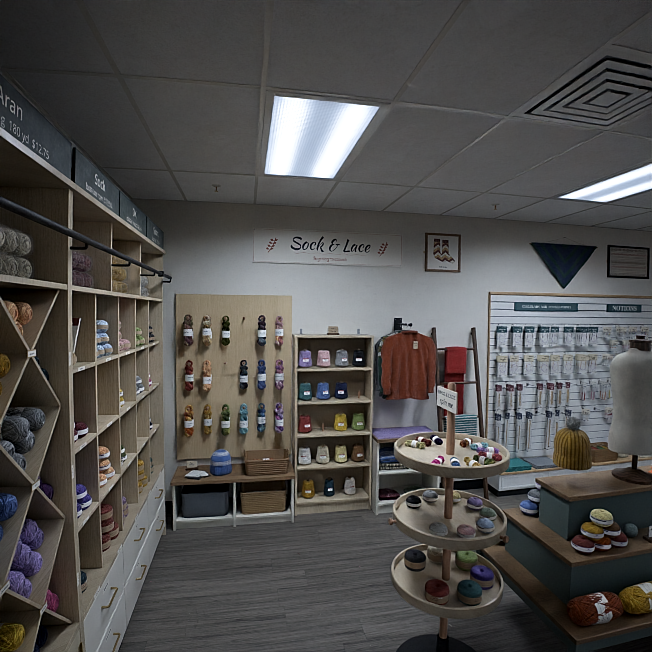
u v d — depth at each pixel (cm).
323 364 379.3
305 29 142.3
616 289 460.6
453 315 422.8
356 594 265.7
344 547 322.0
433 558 215.2
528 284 438.4
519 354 436.5
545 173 286.5
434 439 216.7
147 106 197.1
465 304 425.0
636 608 175.5
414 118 209.4
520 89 178.4
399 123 215.5
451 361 412.8
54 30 139.2
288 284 390.3
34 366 135.2
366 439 396.4
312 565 297.7
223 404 379.2
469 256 424.4
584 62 155.4
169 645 218.8
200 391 375.0
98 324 208.1
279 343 380.8
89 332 189.6
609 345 455.5
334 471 402.6
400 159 267.2
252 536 336.5
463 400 421.3
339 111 202.4
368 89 182.3
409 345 380.1
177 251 370.6
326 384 382.2
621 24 132.9
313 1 128.5
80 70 164.8
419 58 158.4
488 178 300.9
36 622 130.4
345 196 355.3
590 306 452.1
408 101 192.3
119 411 226.6
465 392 427.8
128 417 260.5
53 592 154.5
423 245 414.5
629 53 147.9
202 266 375.1
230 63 162.7
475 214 411.8
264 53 155.7
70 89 179.3
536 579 208.9
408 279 412.5
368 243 402.4
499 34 142.2
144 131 225.4
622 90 172.3
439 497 224.2
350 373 402.8
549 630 230.1
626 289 463.3
